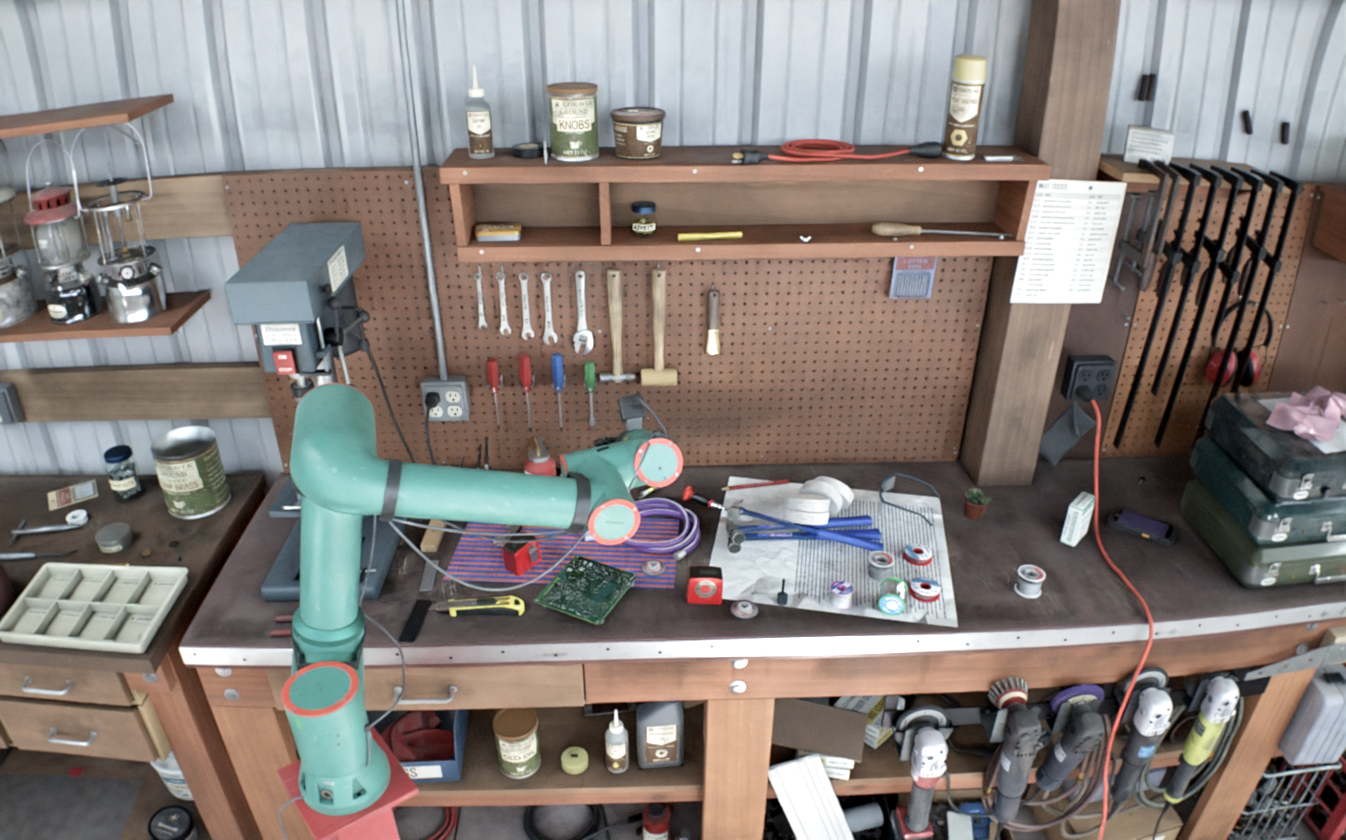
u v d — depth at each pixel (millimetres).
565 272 2066
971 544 2028
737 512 1993
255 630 1772
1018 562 1969
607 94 1947
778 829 2255
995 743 2163
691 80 1936
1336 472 1699
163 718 1878
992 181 1990
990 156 1824
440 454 2282
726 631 1775
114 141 1934
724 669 1839
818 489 2053
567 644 1749
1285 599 1823
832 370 2210
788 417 2268
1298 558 1805
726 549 2007
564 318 2120
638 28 1900
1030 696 2298
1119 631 1791
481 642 1748
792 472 2296
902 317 2151
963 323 2164
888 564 1889
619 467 1430
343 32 1860
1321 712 1919
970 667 1863
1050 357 2084
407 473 1233
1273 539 1781
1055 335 2057
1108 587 1889
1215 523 1953
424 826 2436
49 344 2159
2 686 1761
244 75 1889
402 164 2000
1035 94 1857
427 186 1963
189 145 1952
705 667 1835
